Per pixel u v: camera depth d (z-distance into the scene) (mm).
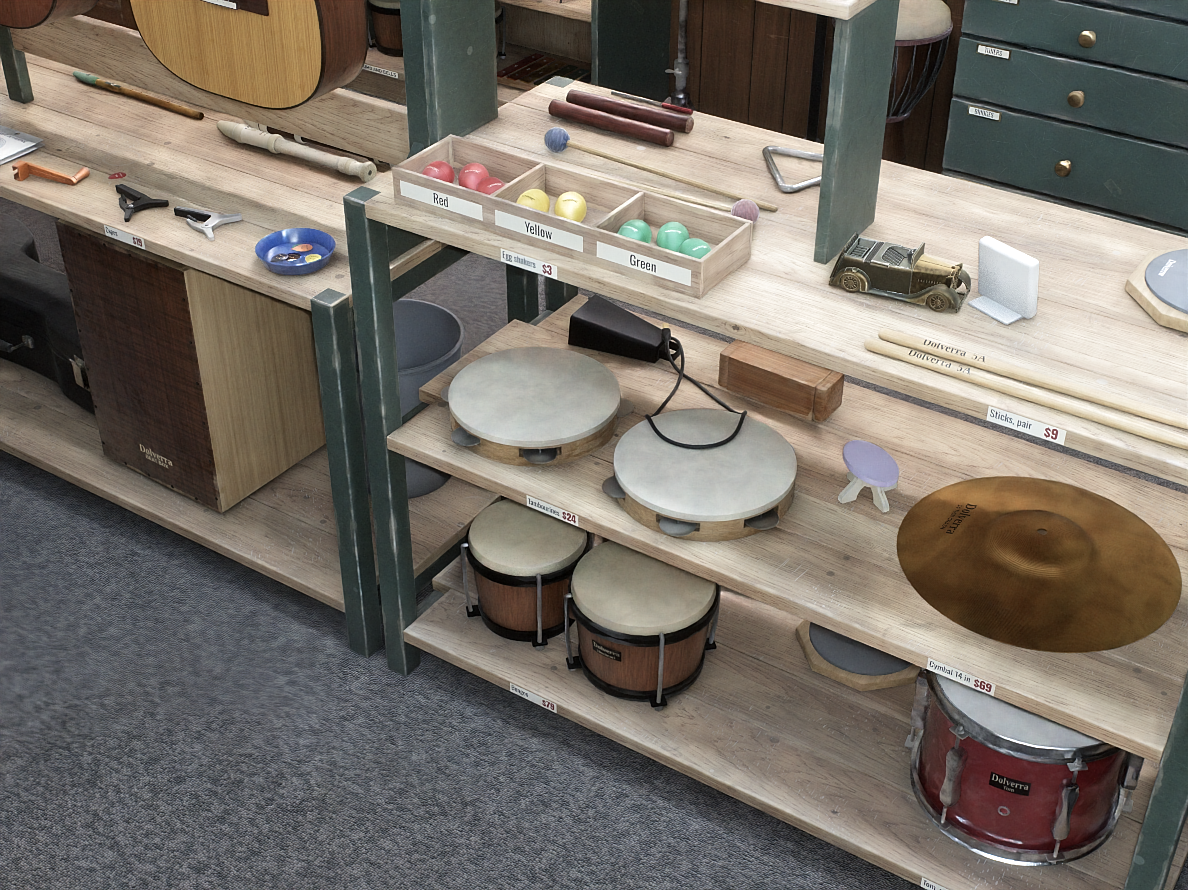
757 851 2257
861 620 1957
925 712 2214
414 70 2232
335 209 2450
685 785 2359
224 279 2528
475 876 2218
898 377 1734
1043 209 2063
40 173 2524
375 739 2433
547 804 2327
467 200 1995
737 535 2085
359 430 2359
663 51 4250
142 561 2784
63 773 2373
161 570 2764
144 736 2436
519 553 2389
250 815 2307
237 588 2725
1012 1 3196
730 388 2380
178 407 2633
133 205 2436
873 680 2376
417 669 2562
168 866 2230
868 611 1971
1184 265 1891
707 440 2194
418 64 2223
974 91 3336
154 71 2545
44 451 2883
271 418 2737
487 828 2289
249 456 2722
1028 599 1963
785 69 4115
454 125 2211
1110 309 1851
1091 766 2028
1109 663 1896
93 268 2586
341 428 2326
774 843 2269
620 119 2238
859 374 1761
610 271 1920
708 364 2443
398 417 2291
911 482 2194
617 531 2104
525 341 2496
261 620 2657
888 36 1871
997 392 1704
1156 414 1653
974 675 1879
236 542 2669
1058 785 2037
